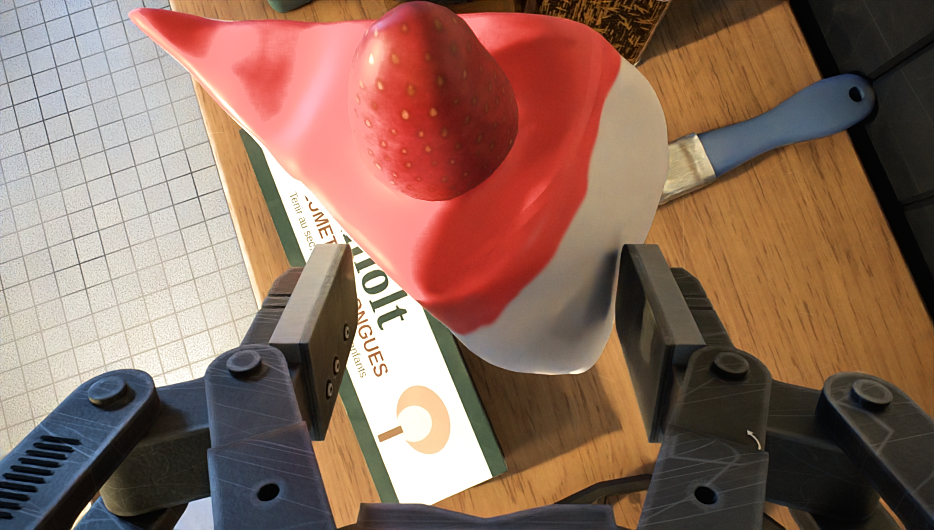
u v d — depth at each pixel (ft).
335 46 0.365
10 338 3.928
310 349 0.352
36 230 4.027
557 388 1.133
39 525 0.245
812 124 1.150
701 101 1.208
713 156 1.145
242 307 3.944
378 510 0.257
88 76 4.175
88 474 0.269
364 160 0.310
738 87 1.212
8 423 3.853
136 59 4.190
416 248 0.336
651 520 0.225
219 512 0.229
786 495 0.320
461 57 0.255
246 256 1.174
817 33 1.262
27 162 4.093
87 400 0.304
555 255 0.373
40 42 4.214
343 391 1.039
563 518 0.253
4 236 4.023
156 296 3.958
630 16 1.042
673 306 0.375
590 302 0.439
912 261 1.216
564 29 0.364
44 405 3.866
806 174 1.186
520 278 0.362
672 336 0.350
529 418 1.125
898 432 0.283
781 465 0.313
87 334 3.927
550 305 0.399
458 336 0.378
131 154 4.094
